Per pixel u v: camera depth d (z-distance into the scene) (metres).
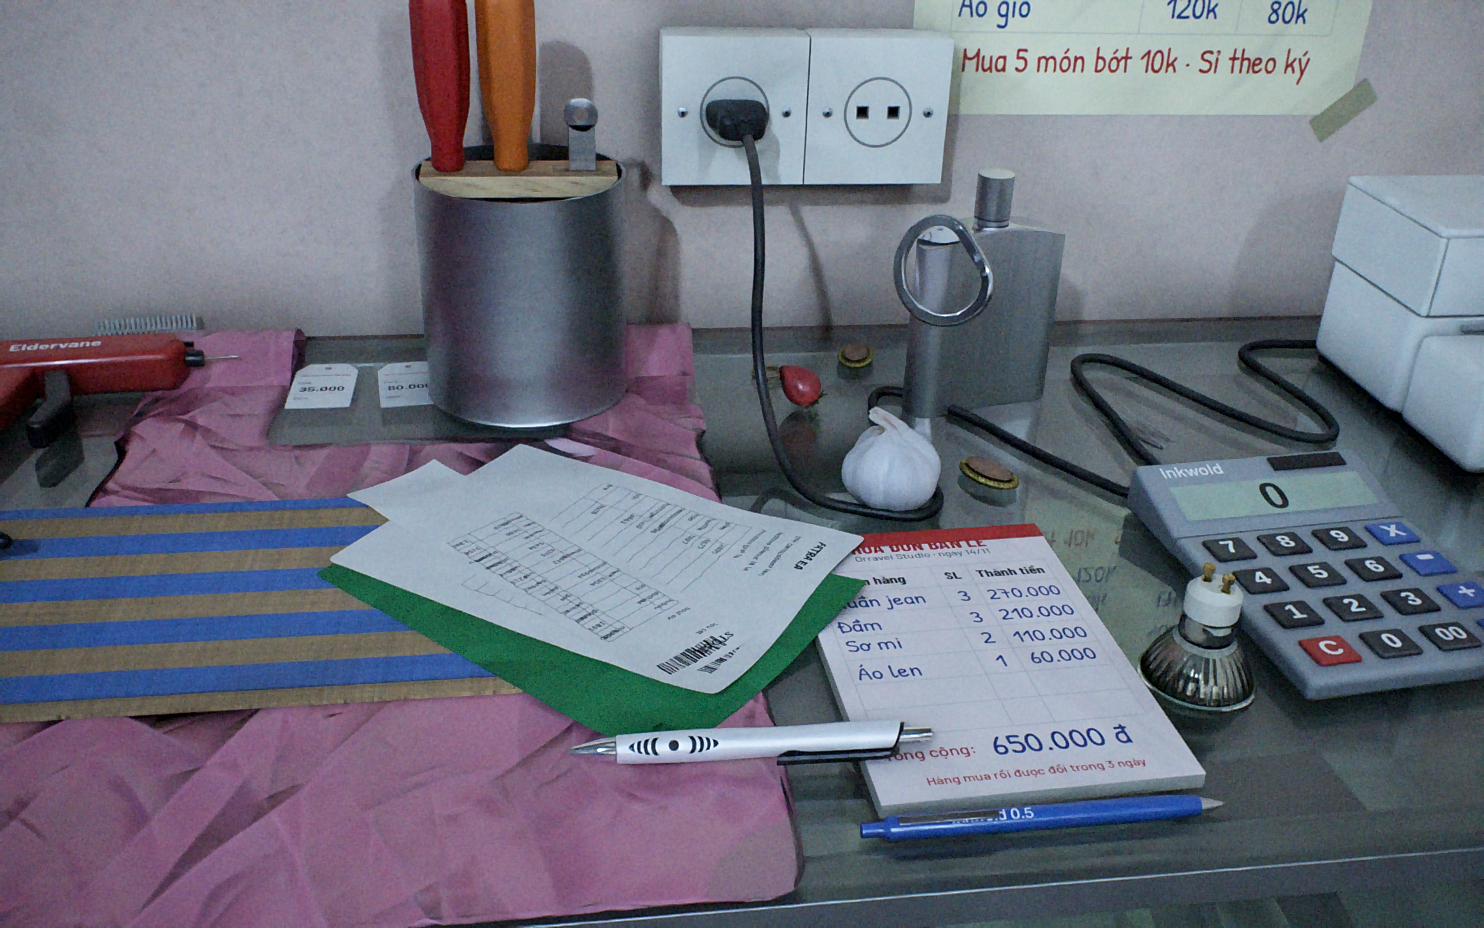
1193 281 0.971
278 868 0.489
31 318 0.865
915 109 0.848
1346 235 0.882
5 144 0.816
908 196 0.912
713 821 0.519
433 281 0.770
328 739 0.551
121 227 0.847
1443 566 0.668
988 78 0.883
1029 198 0.925
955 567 0.668
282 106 0.828
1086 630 0.626
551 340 0.770
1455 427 0.782
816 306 0.938
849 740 0.539
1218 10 0.884
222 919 0.468
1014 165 0.912
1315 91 0.919
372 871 0.490
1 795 0.516
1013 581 0.659
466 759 0.544
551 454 0.766
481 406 0.787
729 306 0.929
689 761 0.535
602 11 0.830
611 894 0.485
